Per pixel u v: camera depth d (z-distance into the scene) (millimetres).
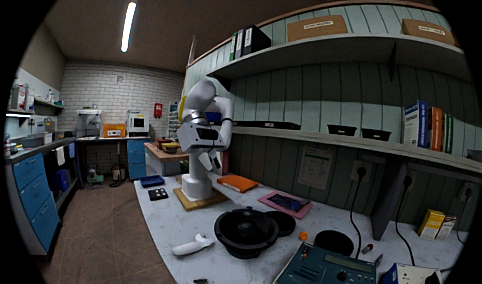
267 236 279
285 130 479
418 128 194
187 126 325
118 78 1846
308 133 422
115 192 1541
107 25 713
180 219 402
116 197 1428
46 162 650
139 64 2075
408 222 264
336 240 277
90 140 1318
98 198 1225
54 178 617
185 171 743
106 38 936
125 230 931
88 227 695
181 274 200
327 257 215
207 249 294
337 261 196
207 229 377
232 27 1337
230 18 1159
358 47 313
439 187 167
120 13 643
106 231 792
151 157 1018
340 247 248
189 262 240
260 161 825
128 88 2083
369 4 252
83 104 1394
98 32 734
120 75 1861
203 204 503
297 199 602
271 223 328
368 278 122
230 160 1006
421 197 236
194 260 249
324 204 560
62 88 915
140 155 2058
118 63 1749
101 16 520
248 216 368
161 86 2642
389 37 183
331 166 551
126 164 2310
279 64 629
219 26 1311
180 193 560
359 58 375
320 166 586
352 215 438
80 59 1035
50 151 486
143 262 673
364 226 349
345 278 142
